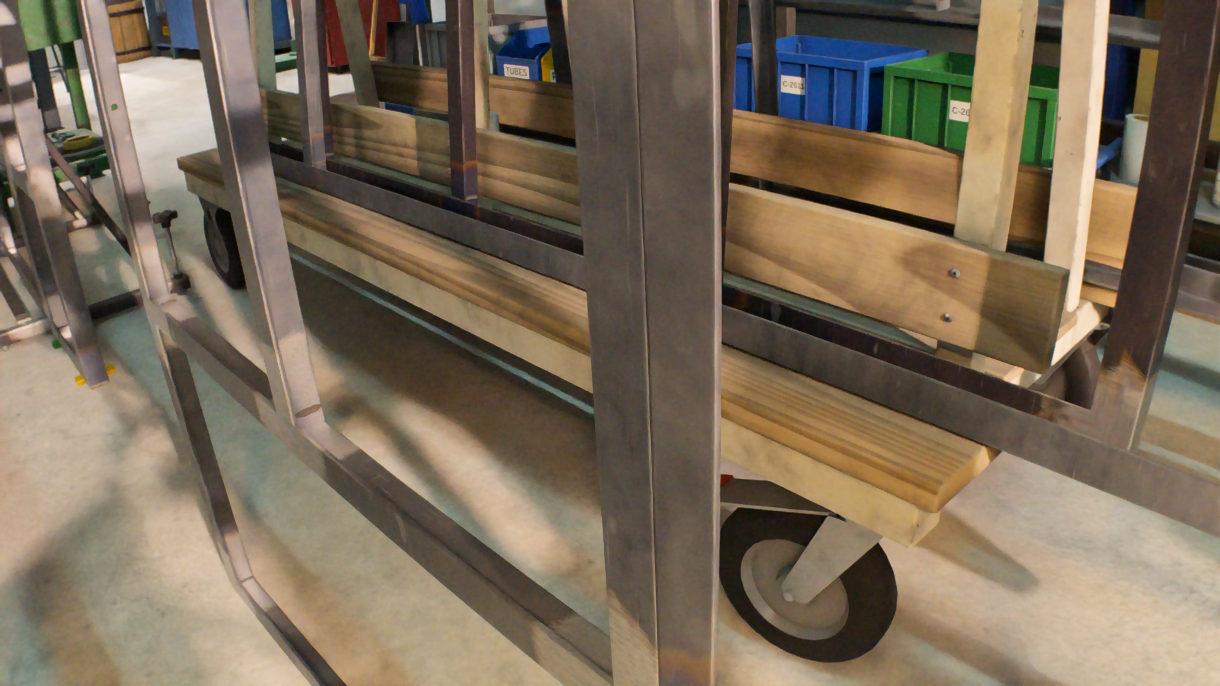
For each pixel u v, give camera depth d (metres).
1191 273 0.968
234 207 0.572
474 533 1.166
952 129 1.823
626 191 0.284
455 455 1.336
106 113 0.792
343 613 1.035
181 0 6.156
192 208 2.644
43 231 1.433
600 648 0.446
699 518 0.314
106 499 1.259
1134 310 0.650
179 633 1.004
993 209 0.782
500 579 0.497
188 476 1.310
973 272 0.789
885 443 0.754
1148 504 0.637
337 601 1.054
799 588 0.879
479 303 1.121
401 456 1.340
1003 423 0.718
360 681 0.936
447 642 0.988
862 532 0.804
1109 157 1.604
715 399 0.287
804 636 0.913
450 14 1.204
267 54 1.889
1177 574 0.995
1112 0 2.179
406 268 1.237
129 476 1.314
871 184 1.201
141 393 1.561
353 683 0.934
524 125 1.729
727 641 0.970
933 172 1.120
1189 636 0.902
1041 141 1.684
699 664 0.346
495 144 1.271
